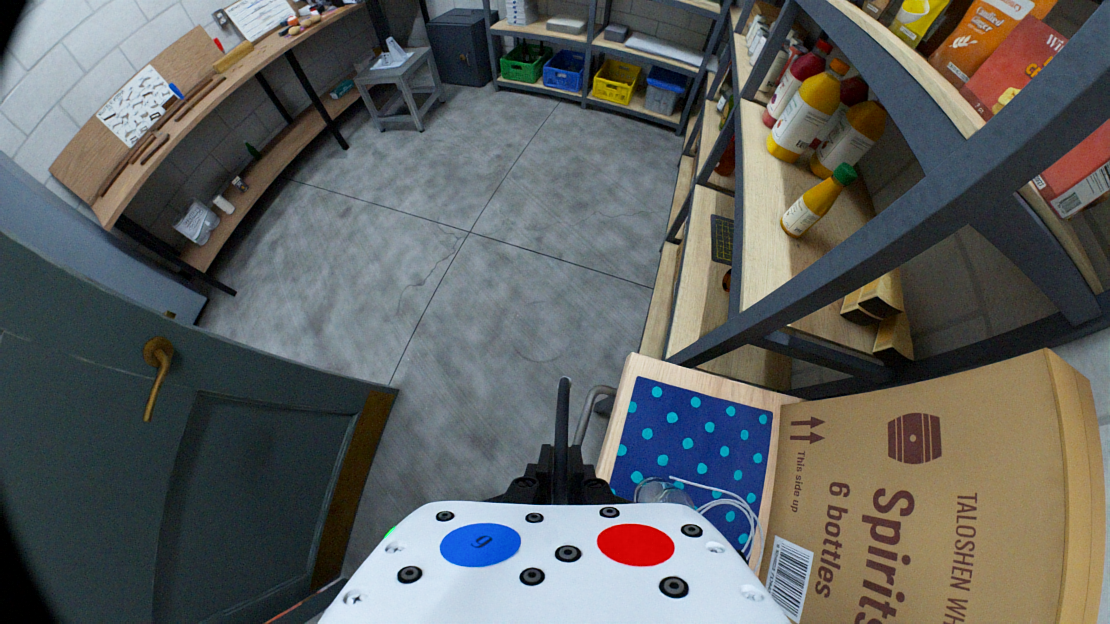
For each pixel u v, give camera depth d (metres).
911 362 0.420
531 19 1.707
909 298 0.492
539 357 1.300
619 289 1.497
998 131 0.099
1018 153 0.088
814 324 0.457
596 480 0.118
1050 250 0.118
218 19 0.694
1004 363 0.136
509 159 1.801
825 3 0.338
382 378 1.148
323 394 0.698
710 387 0.439
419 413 1.116
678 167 1.966
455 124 1.910
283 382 0.547
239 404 0.424
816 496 0.295
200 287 1.104
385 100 1.993
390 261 1.394
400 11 1.879
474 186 1.671
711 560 0.055
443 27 1.674
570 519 0.074
